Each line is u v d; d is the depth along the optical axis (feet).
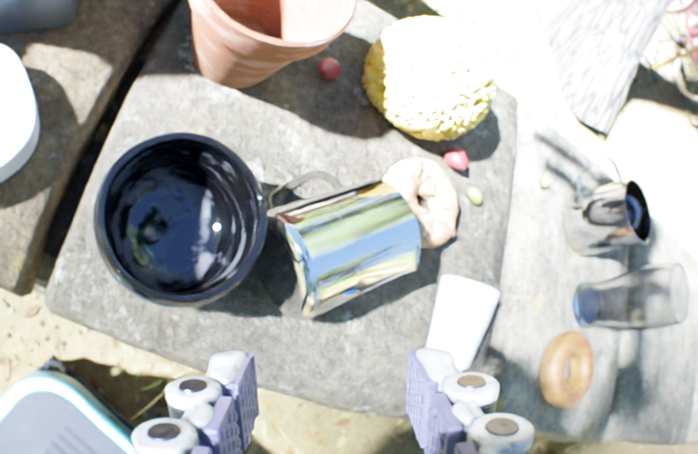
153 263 1.142
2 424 2.014
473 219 1.744
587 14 5.814
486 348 1.668
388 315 1.494
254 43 1.022
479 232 1.747
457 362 1.402
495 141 1.892
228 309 1.264
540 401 1.769
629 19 5.313
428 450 0.364
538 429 1.741
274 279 1.210
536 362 1.788
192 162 1.128
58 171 1.107
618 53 5.565
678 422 2.470
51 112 1.111
